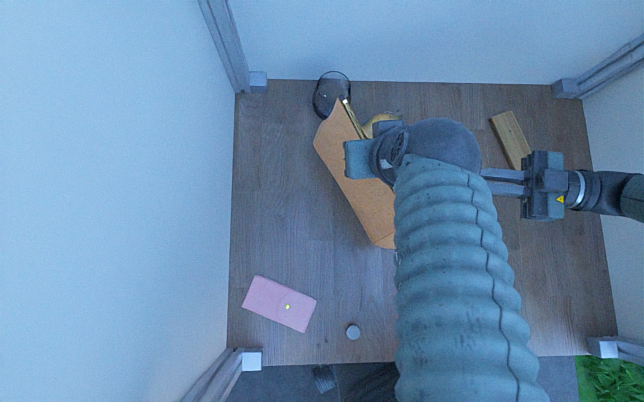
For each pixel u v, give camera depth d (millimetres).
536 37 695
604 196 527
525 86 882
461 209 206
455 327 160
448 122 268
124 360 313
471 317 161
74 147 245
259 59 758
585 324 786
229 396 1445
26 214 203
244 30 661
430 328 167
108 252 288
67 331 238
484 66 798
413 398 154
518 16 633
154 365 376
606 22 653
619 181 529
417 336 167
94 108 269
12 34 193
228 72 736
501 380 141
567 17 637
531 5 606
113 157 296
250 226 775
